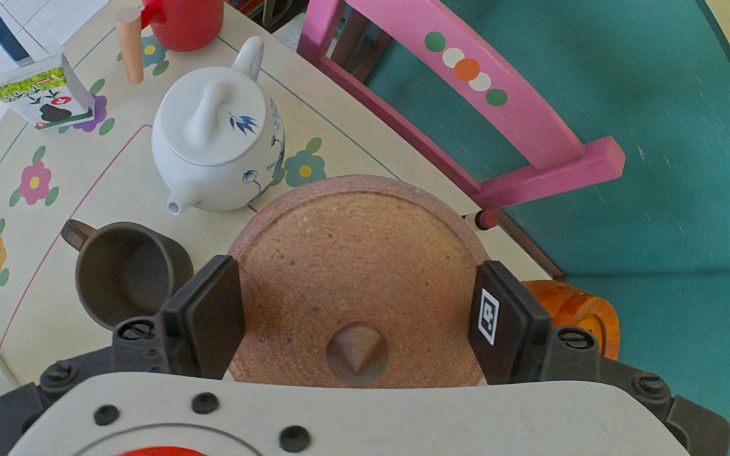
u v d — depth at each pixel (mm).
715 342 624
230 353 102
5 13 766
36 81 195
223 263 103
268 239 117
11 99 194
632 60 525
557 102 747
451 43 299
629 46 506
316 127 371
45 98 222
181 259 262
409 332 108
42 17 847
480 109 353
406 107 1137
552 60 661
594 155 297
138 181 306
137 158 308
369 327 97
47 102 229
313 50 407
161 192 313
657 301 900
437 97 1006
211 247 324
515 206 1227
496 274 100
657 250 883
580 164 313
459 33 283
